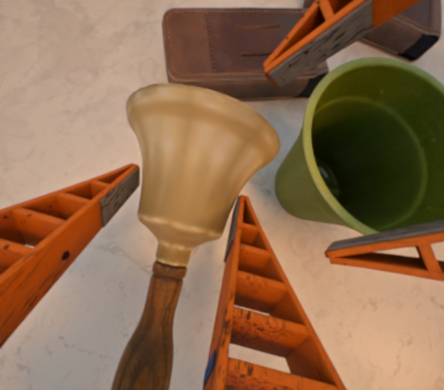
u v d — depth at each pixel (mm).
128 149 222
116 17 247
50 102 221
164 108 87
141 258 205
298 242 225
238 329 64
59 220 72
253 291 74
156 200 94
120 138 223
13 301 57
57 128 218
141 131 100
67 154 214
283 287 72
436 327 225
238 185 106
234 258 77
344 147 210
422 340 221
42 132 215
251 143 96
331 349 210
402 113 161
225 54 207
